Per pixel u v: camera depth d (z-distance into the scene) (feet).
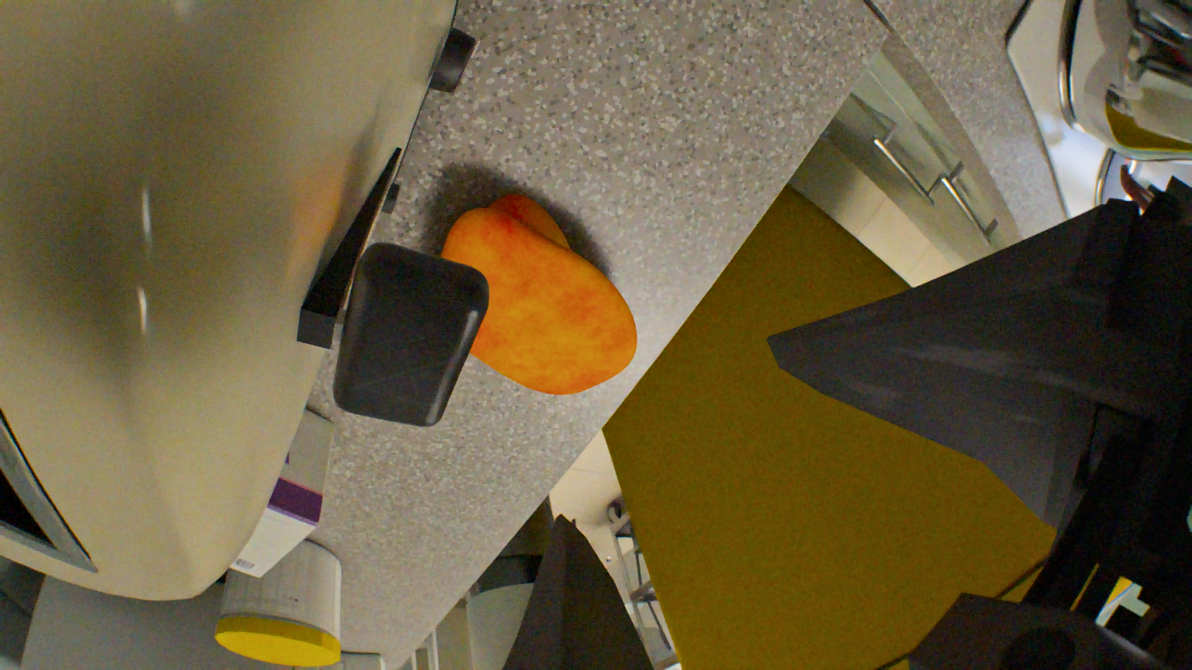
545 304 0.777
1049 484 0.195
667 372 3.858
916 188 1.948
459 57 0.460
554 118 0.684
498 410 1.049
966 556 1.788
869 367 0.279
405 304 0.214
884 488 2.287
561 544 0.283
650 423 3.716
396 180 0.677
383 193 0.363
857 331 0.268
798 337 0.324
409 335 0.225
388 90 0.242
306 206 0.169
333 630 1.107
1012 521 1.700
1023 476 0.212
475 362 0.945
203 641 1.039
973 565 1.739
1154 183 1.281
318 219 0.191
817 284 3.257
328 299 0.227
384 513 1.210
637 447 3.683
